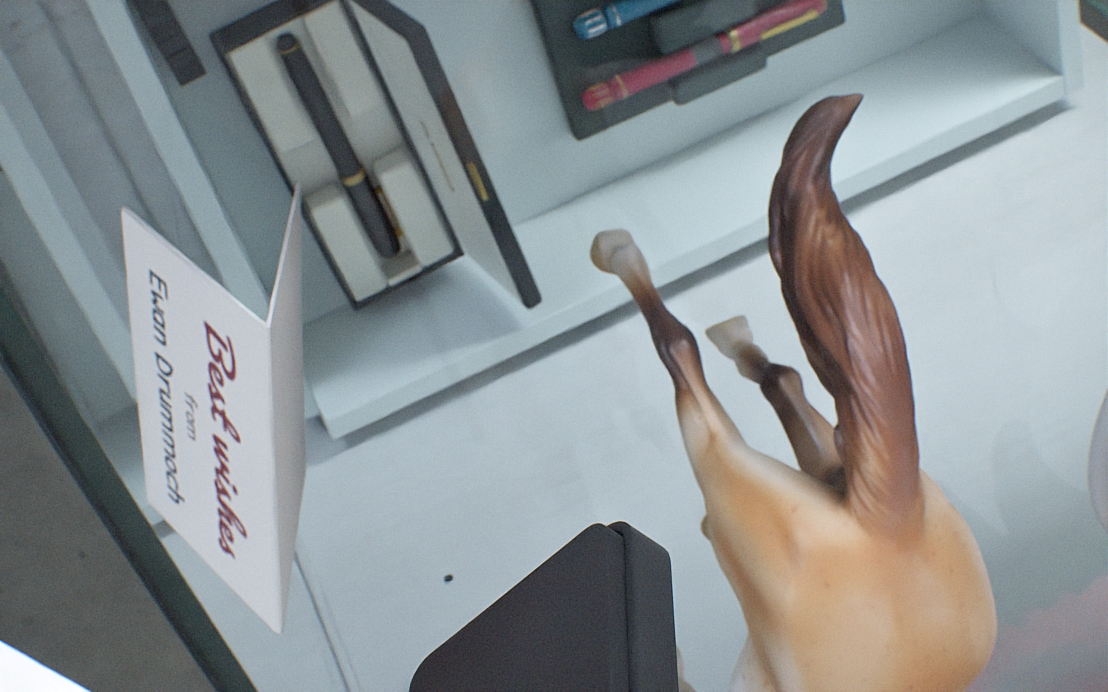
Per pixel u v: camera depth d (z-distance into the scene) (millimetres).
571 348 878
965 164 905
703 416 362
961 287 836
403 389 850
